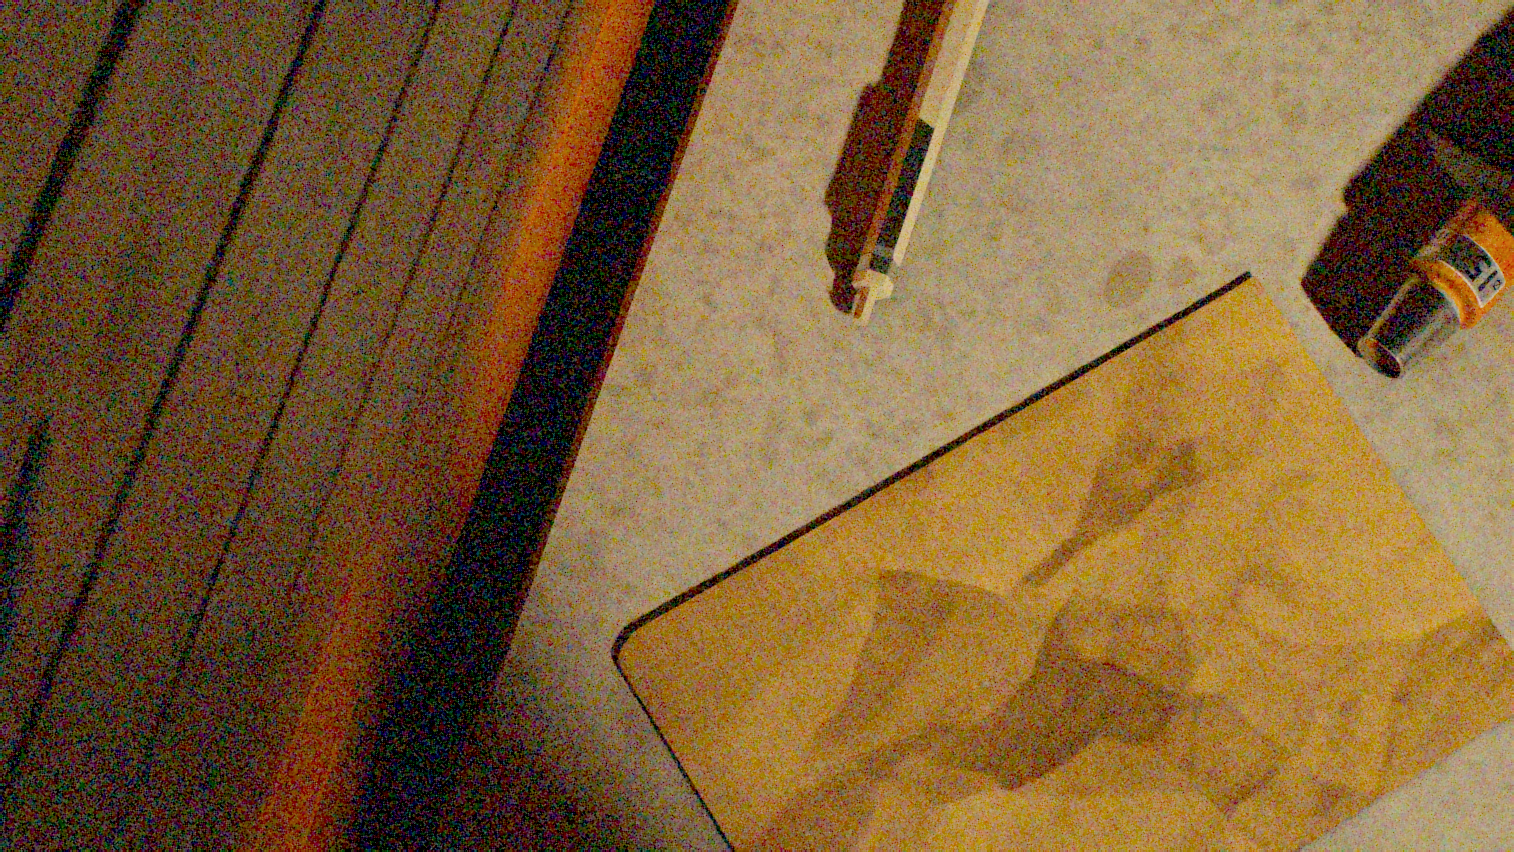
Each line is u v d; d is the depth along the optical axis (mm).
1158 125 987
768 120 973
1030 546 939
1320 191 986
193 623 506
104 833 481
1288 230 981
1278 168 987
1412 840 926
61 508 375
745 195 965
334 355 557
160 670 483
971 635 929
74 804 449
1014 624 931
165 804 535
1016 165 977
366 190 532
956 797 914
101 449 386
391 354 637
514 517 1139
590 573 924
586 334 1202
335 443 597
